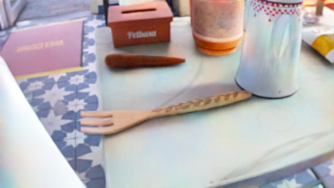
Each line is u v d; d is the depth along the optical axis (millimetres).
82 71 2138
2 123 283
